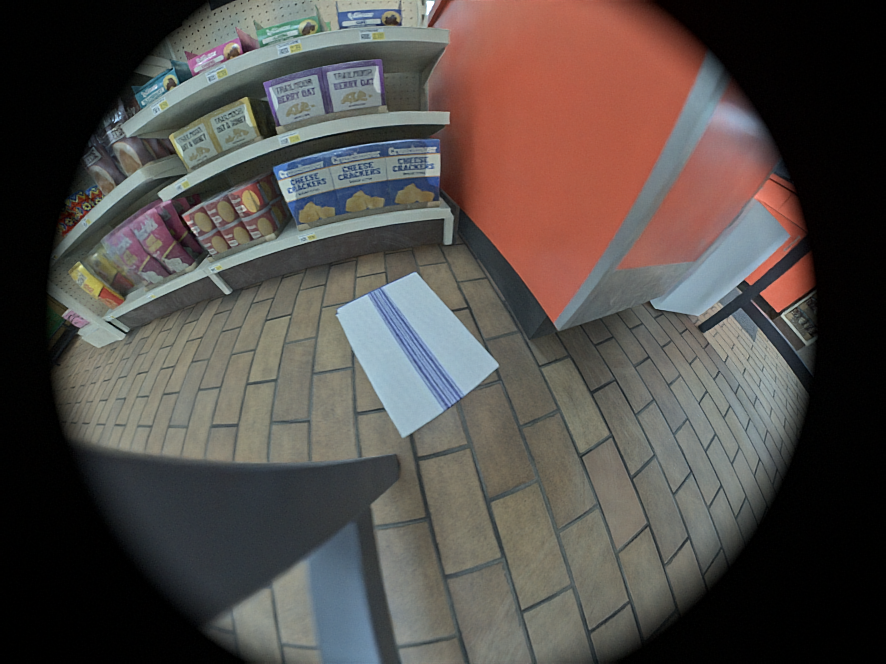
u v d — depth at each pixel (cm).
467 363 38.8
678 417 26.8
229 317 47.7
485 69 26.4
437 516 22.7
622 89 9.3
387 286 52.5
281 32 14.2
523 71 19.0
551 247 29.7
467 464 27.8
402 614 12.8
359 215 50.4
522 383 36.5
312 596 5.3
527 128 24.7
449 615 12.7
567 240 25.8
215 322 46.4
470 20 21.1
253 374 36.5
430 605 13.8
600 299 26.6
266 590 11.8
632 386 33.6
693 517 13.3
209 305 51.6
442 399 34.4
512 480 25.6
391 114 33.7
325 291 53.4
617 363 37.6
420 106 52.0
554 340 42.5
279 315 47.9
